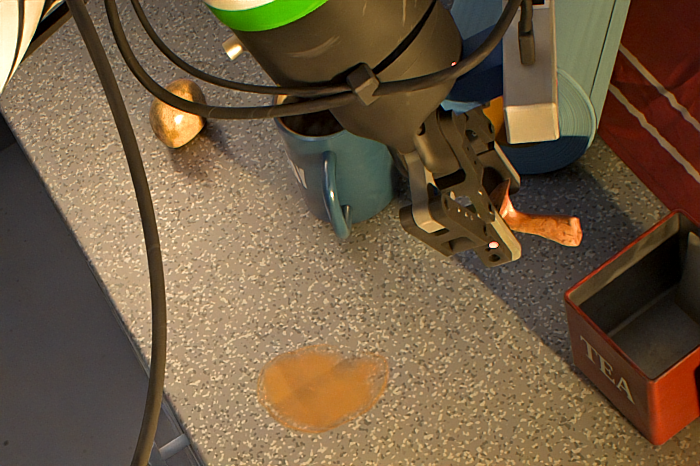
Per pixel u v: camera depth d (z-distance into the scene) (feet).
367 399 3.581
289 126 3.795
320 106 2.414
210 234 3.977
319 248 3.847
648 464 3.285
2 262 8.340
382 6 2.307
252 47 2.402
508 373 3.503
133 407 7.588
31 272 8.239
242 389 3.704
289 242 3.885
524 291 3.600
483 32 2.543
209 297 3.875
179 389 3.760
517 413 3.444
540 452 3.378
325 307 3.751
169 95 2.543
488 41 2.293
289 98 3.765
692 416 3.281
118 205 4.125
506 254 2.790
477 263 3.680
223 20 2.364
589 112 3.499
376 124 2.522
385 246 3.788
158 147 4.188
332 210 3.621
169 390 3.768
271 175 4.015
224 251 3.935
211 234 3.976
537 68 2.445
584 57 3.477
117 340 7.828
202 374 3.762
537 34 2.479
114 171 4.193
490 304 3.611
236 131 4.131
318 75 2.386
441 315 3.637
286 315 3.774
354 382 3.615
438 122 2.598
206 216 4.012
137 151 2.077
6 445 7.708
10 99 4.466
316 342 3.707
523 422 3.428
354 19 2.302
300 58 2.361
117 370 7.732
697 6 3.867
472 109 2.702
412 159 2.579
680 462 3.264
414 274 3.720
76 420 7.654
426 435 3.488
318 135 3.906
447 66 2.486
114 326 7.880
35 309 8.100
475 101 2.567
